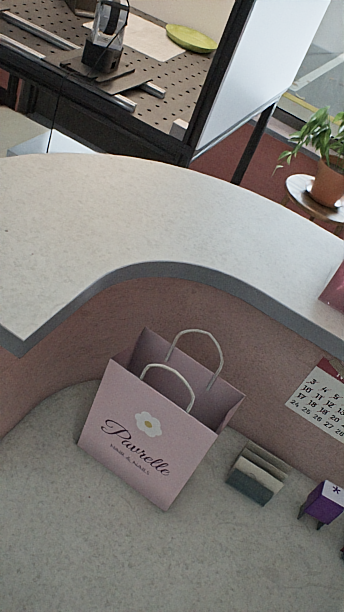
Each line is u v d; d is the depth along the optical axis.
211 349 0.886
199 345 0.889
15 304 0.583
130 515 0.775
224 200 0.893
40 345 0.726
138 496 0.801
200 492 0.839
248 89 1.510
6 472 0.761
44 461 0.793
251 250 0.810
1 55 1.484
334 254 0.884
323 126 1.961
